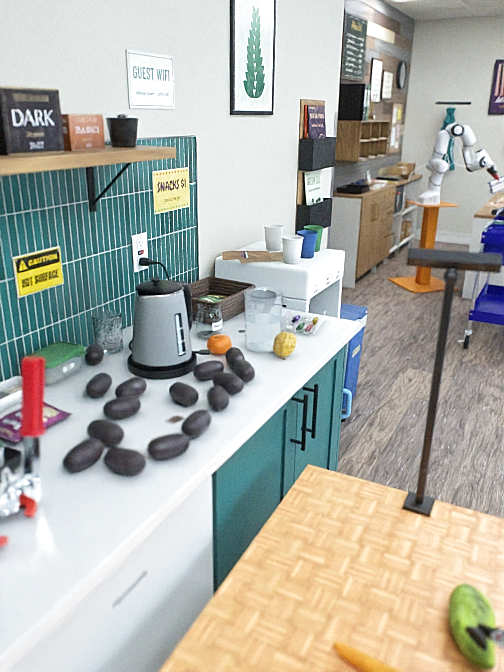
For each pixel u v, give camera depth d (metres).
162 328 1.420
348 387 3.200
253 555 1.149
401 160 7.451
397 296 5.245
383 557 1.148
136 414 1.280
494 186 5.370
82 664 0.904
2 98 1.124
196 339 1.707
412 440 2.924
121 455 1.050
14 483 0.896
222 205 2.178
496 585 1.083
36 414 0.941
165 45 1.723
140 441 1.175
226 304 1.826
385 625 0.995
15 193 1.346
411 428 3.036
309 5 2.525
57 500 0.994
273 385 1.424
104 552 0.878
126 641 1.007
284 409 1.516
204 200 2.063
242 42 2.076
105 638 0.948
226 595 1.053
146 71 1.663
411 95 7.154
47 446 1.153
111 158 1.321
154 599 1.067
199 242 2.083
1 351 1.392
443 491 2.530
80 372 1.482
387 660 0.931
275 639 0.966
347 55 5.121
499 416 3.169
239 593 1.058
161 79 1.728
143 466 1.050
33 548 0.884
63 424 1.235
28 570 0.842
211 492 1.199
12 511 0.892
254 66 2.181
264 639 0.966
